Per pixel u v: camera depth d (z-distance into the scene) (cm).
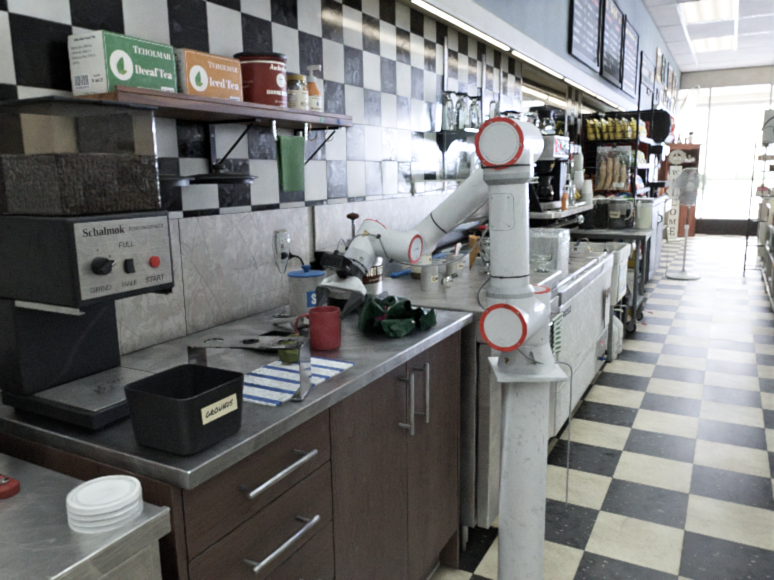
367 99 252.0
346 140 240.6
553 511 249.4
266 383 132.6
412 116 288.1
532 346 160.4
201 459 98.5
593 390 385.0
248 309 197.4
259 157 197.2
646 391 381.7
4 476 99.1
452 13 250.7
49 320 119.4
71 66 135.2
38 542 83.7
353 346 161.2
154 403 99.3
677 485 268.2
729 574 209.1
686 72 1242.8
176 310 171.3
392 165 274.7
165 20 161.2
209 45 175.2
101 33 129.9
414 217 296.7
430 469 186.9
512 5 316.3
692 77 1239.3
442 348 188.2
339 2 229.8
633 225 569.3
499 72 387.9
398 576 172.5
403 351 156.1
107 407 110.3
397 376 162.8
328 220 233.0
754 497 257.4
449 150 328.6
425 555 188.4
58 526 87.5
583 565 215.1
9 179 108.6
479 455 209.8
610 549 223.9
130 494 88.9
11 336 114.8
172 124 165.7
